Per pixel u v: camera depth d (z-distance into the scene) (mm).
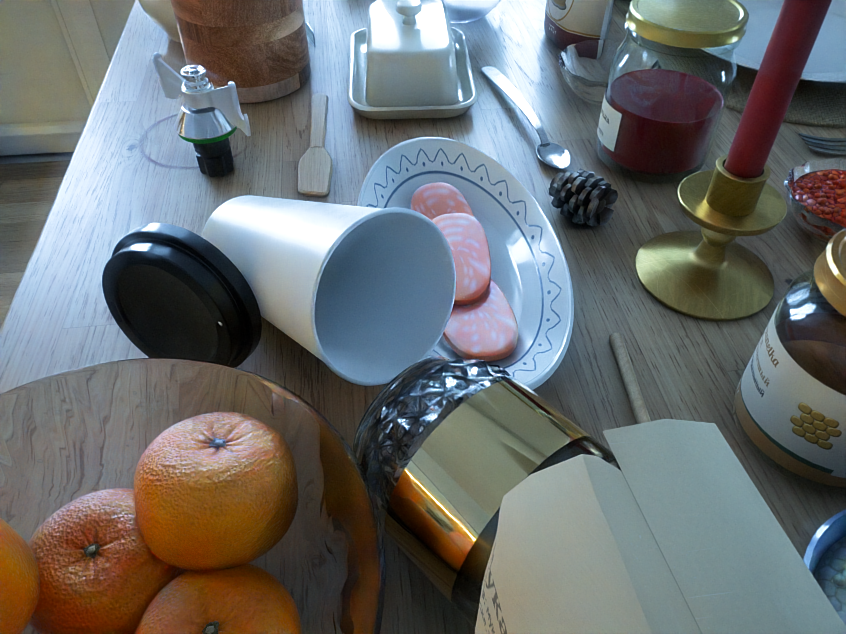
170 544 255
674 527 138
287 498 270
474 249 464
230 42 599
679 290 454
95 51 1573
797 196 497
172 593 260
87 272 477
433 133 606
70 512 281
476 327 415
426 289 386
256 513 258
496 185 512
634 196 541
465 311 428
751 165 404
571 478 147
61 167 1905
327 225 335
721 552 134
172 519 250
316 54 712
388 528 294
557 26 710
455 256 459
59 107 1870
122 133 603
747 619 126
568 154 573
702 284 453
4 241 1683
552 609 133
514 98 625
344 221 330
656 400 401
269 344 431
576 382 410
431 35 618
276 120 620
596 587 132
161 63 522
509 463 265
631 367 406
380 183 510
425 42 608
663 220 519
